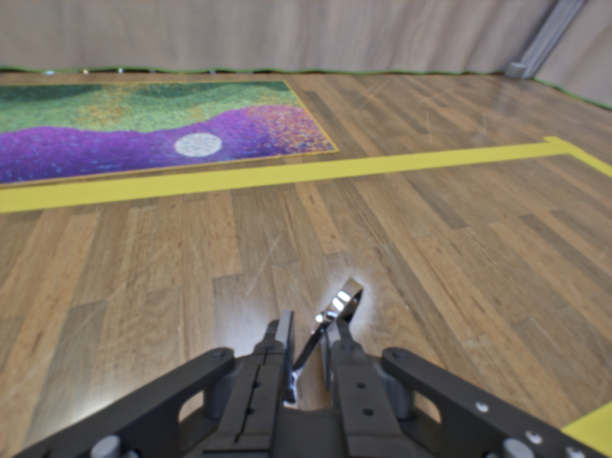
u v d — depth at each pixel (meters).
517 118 0.426
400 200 0.245
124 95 0.345
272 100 0.380
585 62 0.527
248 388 0.066
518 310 0.174
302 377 0.134
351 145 0.310
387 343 0.151
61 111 0.300
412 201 0.246
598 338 0.165
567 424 0.131
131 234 0.188
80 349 0.134
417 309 0.168
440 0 0.469
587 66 0.522
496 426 0.059
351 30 0.460
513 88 0.547
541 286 0.190
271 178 0.250
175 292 0.160
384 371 0.088
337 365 0.076
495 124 0.399
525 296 0.182
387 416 0.056
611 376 0.149
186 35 0.394
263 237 0.198
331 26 0.453
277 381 0.068
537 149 0.350
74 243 0.178
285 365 0.099
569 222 0.246
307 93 0.416
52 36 0.354
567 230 0.237
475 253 0.207
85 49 0.379
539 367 0.149
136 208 0.206
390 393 0.085
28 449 0.054
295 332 0.150
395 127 0.357
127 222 0.196
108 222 0.194
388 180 0.266
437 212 0.238
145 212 0.204
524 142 0.363
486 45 0.566
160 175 0.238
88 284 0.159
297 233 0.204
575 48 0.543
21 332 0.137
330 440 0.056
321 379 0.135
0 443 0.107
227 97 0.372
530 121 0.422
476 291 0.182
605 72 0.498
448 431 0.069
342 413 0.057
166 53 0.404
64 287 0.156
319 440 0.057
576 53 0.545
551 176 0.303
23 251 0.170
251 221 0.208
